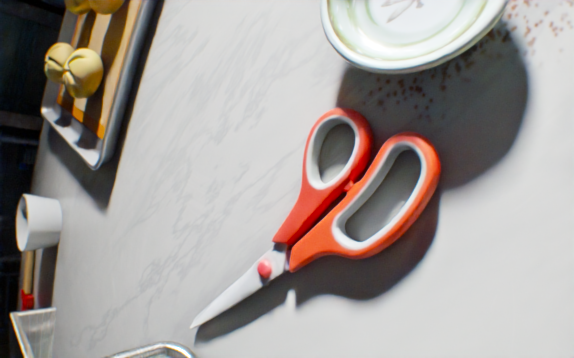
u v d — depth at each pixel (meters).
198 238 0.249
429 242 0.149
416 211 0.144
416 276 0.151
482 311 0.133
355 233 0.172
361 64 0.151
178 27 0.293
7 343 1.846
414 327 0.149
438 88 0.152
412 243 0.154
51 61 0.406
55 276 0.450
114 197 0.341
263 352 0.202
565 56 0.120
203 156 0.254
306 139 0.196
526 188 0.127
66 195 0.437
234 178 0.231
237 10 0.245
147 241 0.294
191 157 0.263
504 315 0.127
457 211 0.143
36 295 0.513
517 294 0.125
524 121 0.129
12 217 2.022
